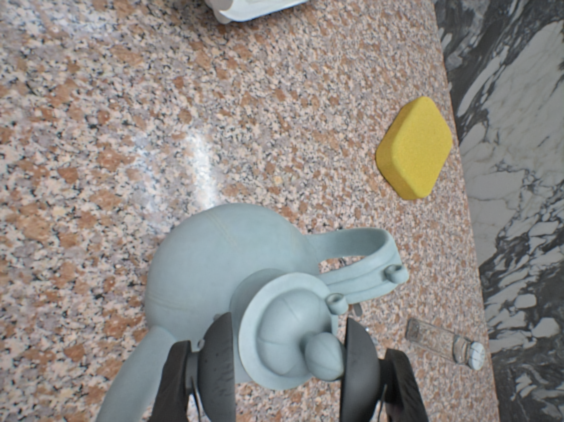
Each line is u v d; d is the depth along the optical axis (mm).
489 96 460
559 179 398
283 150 314
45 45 205
